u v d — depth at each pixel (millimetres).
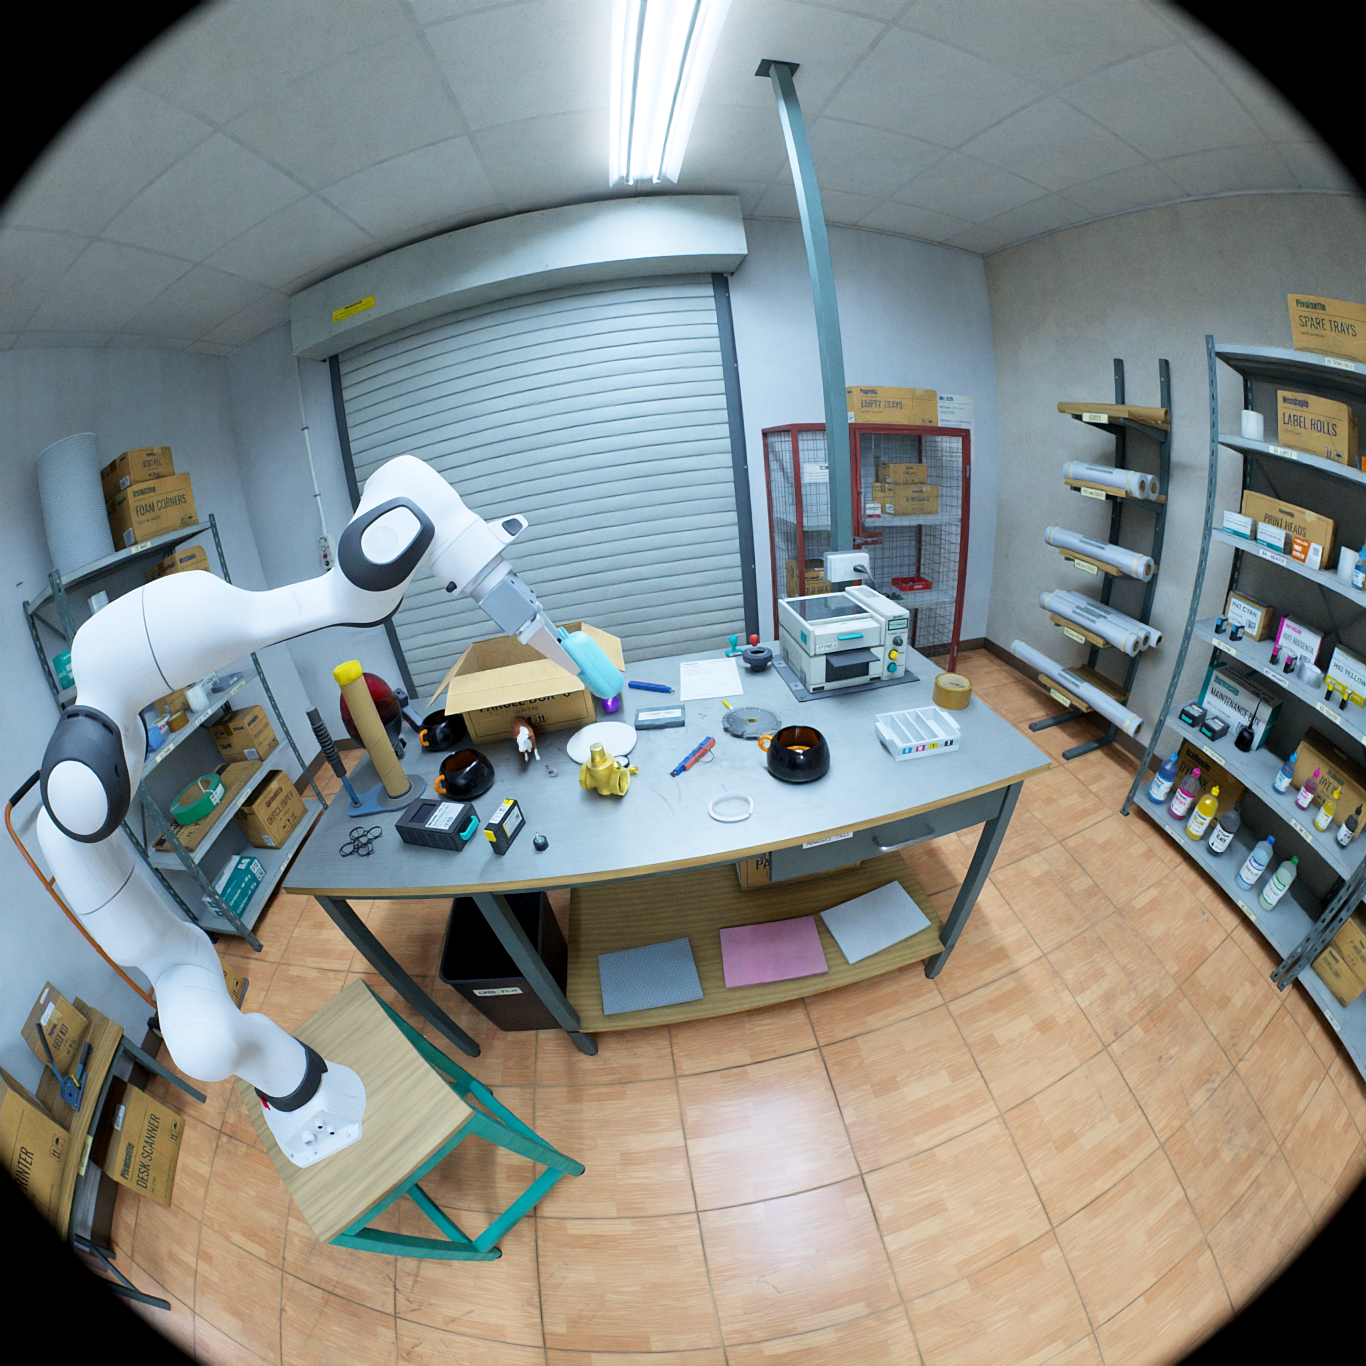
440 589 2377
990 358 2166
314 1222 228
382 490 433
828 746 909
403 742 1043
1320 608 651
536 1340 297
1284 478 693
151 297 612
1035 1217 419
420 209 1122
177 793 1330
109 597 991
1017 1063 834
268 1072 323
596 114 807
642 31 388
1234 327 629
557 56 482
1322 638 616
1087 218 1000
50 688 651
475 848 746
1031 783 1818
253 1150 551
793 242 1809
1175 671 1191
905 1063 945
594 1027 1004
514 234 1415
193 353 1225
